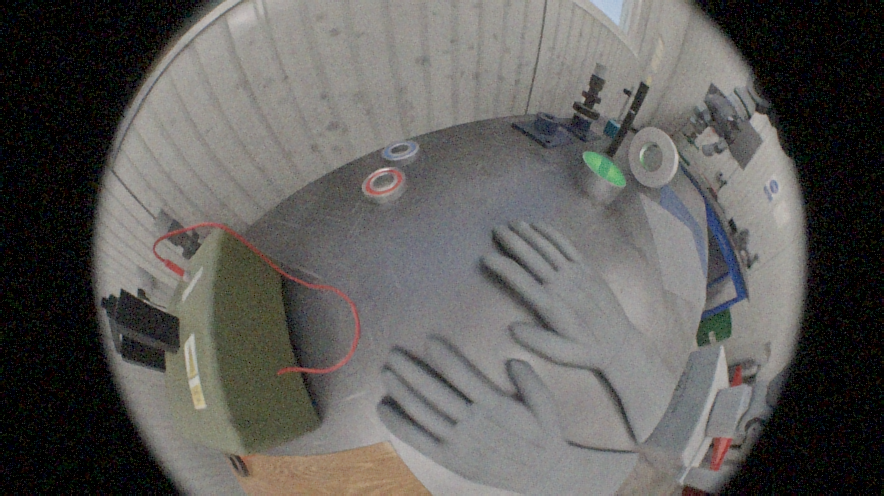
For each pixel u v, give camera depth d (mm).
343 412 144
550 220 247
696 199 339
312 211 267
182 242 99
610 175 234
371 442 130
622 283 201
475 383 141
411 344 181
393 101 271
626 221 250
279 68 101
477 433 119
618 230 241
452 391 143
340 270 218
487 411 130
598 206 263
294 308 195
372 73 204
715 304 600
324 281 212
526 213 252
